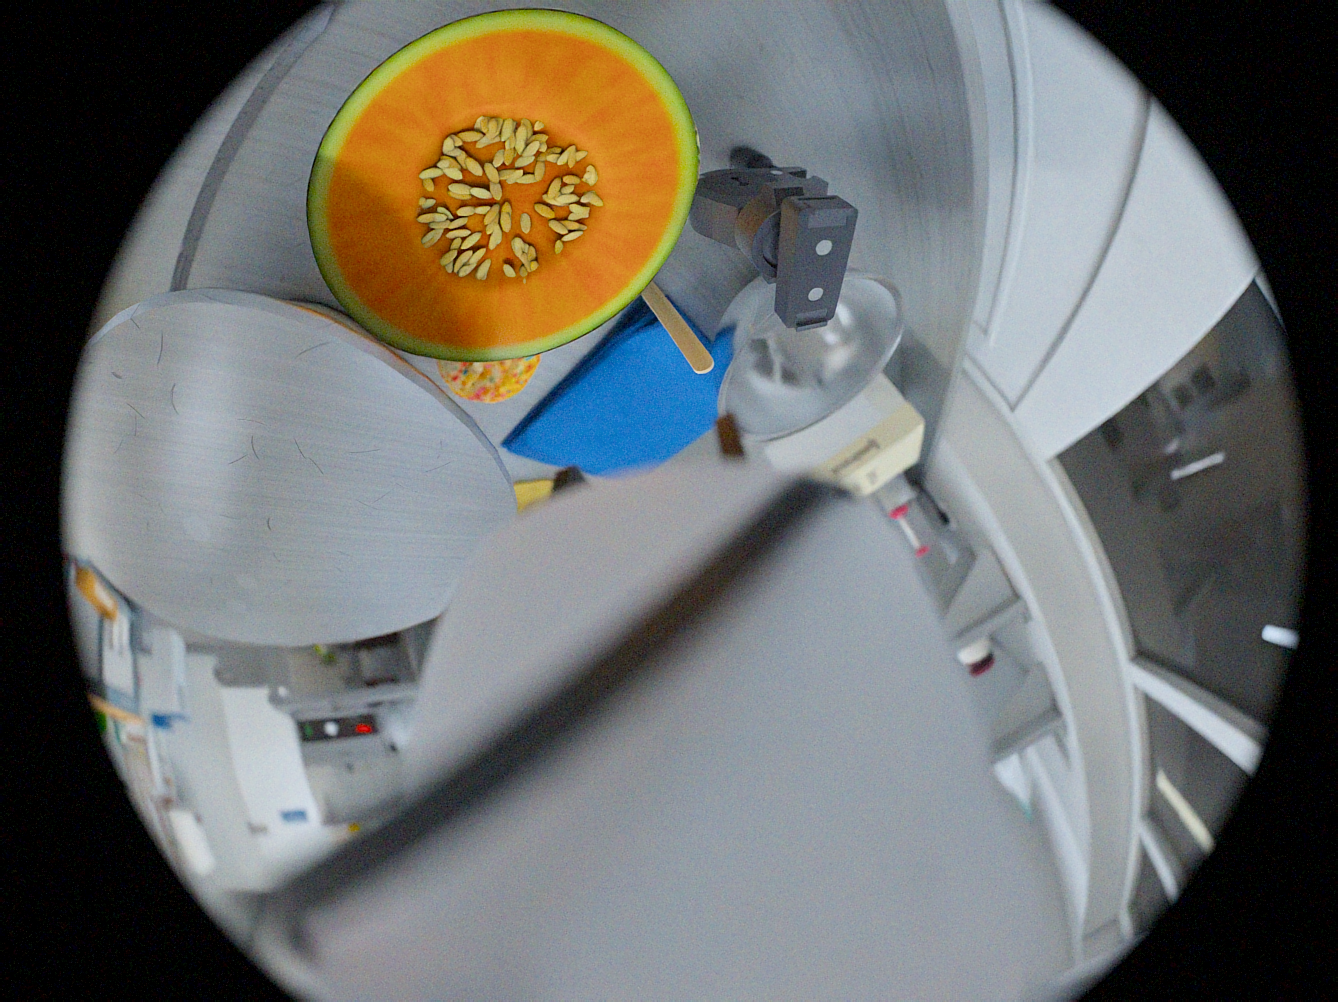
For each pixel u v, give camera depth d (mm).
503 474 141
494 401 221
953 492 668
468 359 133
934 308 247
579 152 78
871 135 122
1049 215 121
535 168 78
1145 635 1097
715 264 215
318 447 76
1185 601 775
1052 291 187
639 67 52
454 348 125
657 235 121
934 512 1065
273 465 66
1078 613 348
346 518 108
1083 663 323
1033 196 122
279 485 73
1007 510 453
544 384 251
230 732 814
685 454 438
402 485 113
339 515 104
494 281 111
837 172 161
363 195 50
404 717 1385
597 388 270
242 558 78
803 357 307
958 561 789
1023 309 254
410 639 1214
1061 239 129
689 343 156
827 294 107
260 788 787
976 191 96
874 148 133
